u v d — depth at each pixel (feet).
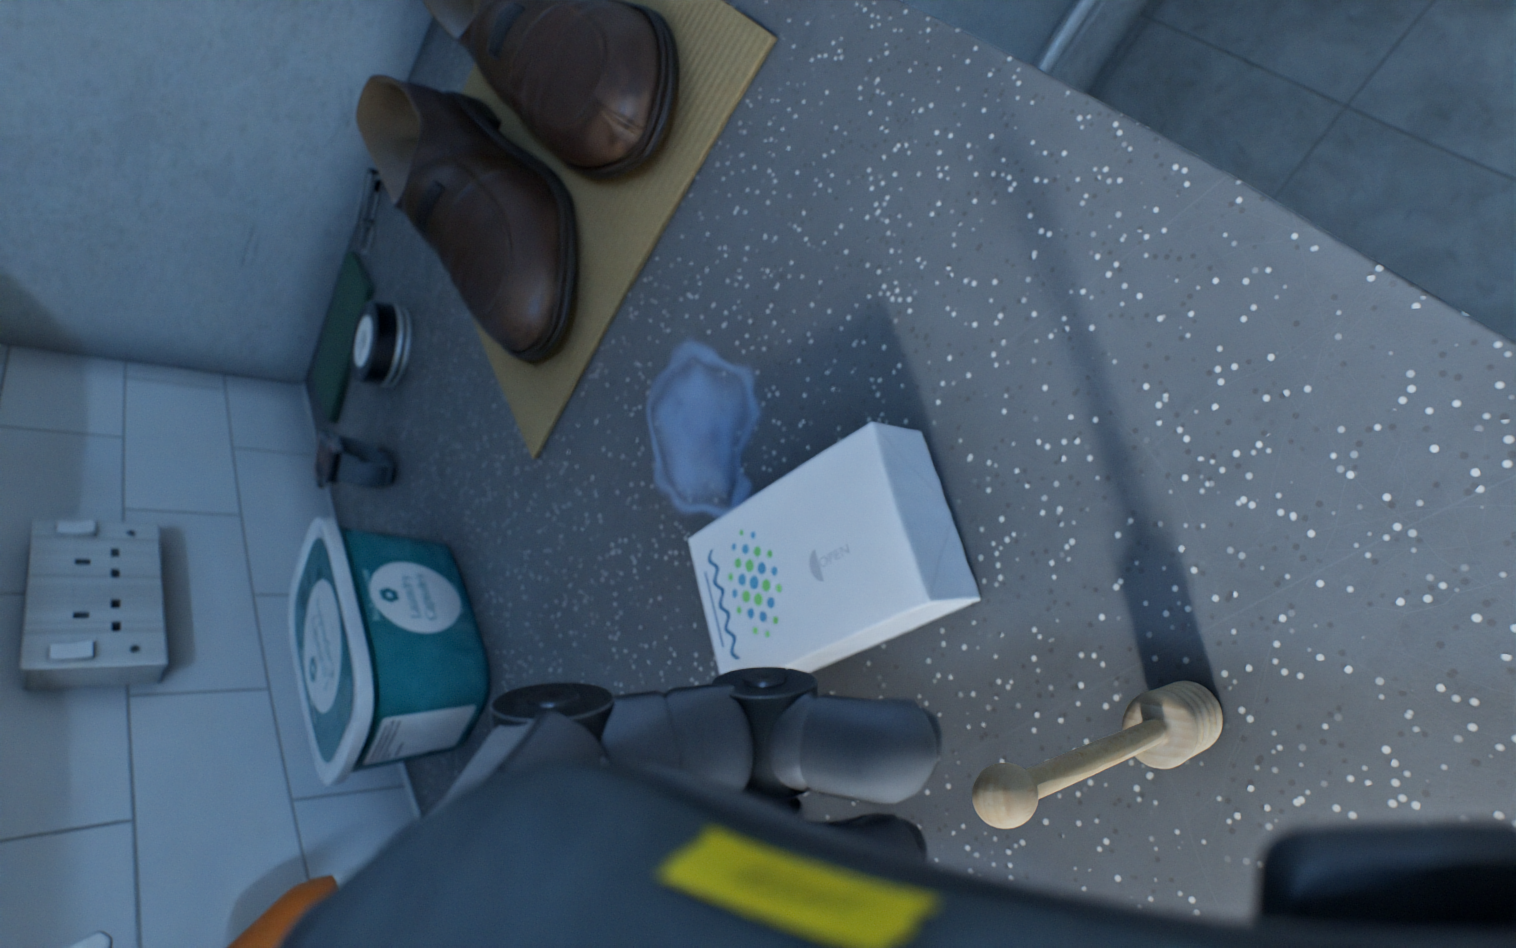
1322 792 0.637
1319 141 3.154
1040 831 0.822
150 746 1.707
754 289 1.205
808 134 1.149
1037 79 0.888
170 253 2.449
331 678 1.607
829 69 1.128
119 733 1.689
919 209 1.000
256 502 2.444
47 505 2.017
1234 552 0.711
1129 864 0.751
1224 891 0.685
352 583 1.608
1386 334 0.630
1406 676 0.602
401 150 1.964
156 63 2.098
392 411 2.249
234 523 2.332
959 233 0.955
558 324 1.501
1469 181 2.775
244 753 1.821
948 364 0.955
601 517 1.443
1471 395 0.584
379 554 1.729
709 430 1.253
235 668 1.978
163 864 1.541
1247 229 0.718
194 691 1.867
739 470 1.198
